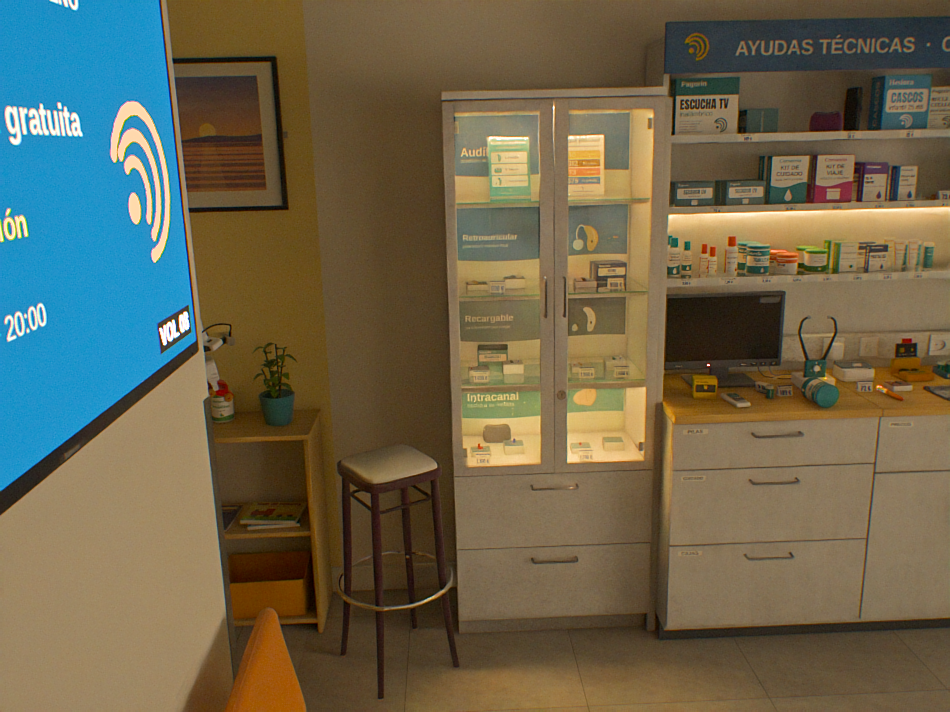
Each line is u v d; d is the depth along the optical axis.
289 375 3.226
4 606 0.901
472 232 3.094
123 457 1.240
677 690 2.772
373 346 3.210
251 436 2.949
